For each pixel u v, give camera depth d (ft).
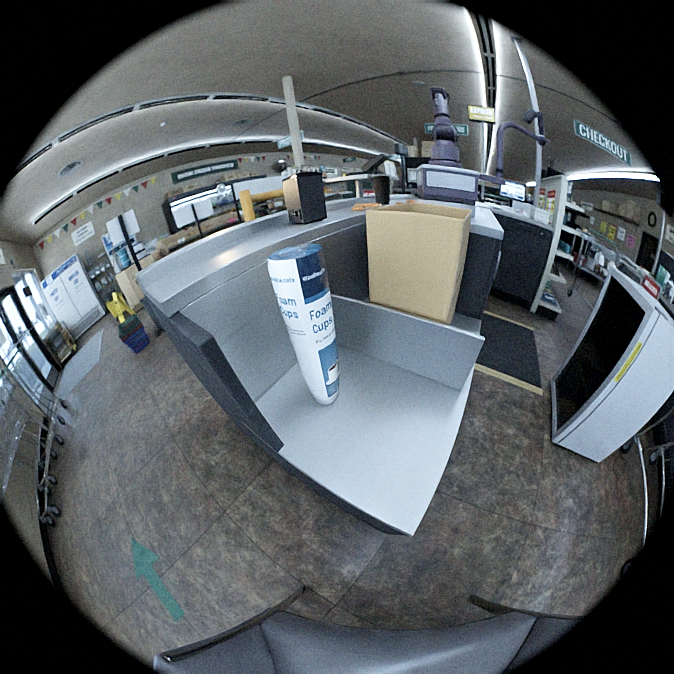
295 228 1.613
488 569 1.255
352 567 1.708
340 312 1.745
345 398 1.569
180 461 2.881
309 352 1.121
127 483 2.383
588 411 1.528
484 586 1.085
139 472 2.611
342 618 1.161
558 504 1.456
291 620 0.698
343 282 2.114
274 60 2.885
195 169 14.258
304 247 0.912
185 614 0.859
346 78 5.119
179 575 1.376
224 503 2.390
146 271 1.136
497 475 2.204
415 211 1.778
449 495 2.203
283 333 1.651
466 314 2.172
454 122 9.693
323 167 7.628
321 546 1.951
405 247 1.176
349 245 1.976
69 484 1.826
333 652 0.389
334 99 7.792
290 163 23.194
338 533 2.070
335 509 2.320
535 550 1.139
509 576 1.038
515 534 1.470
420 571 1.526
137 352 5.750
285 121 10.765
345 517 2.226
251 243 1.400
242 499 2.454
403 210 1.643
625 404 0.953
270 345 1.575
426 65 3.012
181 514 2.166
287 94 5.211
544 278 4.111
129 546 1.449
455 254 1.011
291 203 1.745
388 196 2.688
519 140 8.265
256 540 2.004
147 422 3.517
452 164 1.548
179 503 2.302
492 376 3.529
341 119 11.806
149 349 5.756
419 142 18.841
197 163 14.056
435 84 4.595
